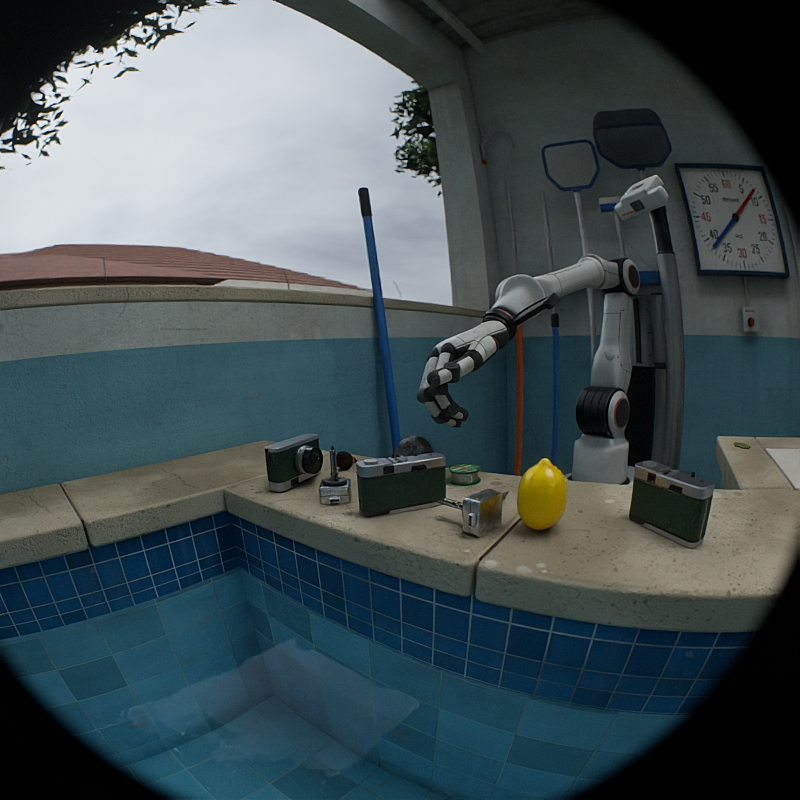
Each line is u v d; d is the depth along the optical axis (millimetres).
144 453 811
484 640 398
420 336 1614
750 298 1327
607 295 934
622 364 871
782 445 507
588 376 1999
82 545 467
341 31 1477
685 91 1242
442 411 642
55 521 453
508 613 378
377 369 1417
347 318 1300
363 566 479
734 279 1376
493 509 444
